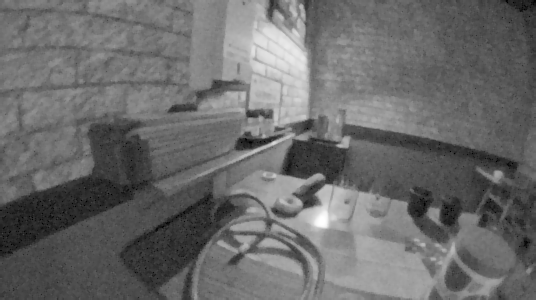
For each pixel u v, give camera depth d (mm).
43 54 178
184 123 296
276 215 580
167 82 457
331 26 1590
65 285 241
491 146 1126
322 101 1808
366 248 437
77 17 210
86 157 305
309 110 1865
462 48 1088
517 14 555
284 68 1115
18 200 168
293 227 526
